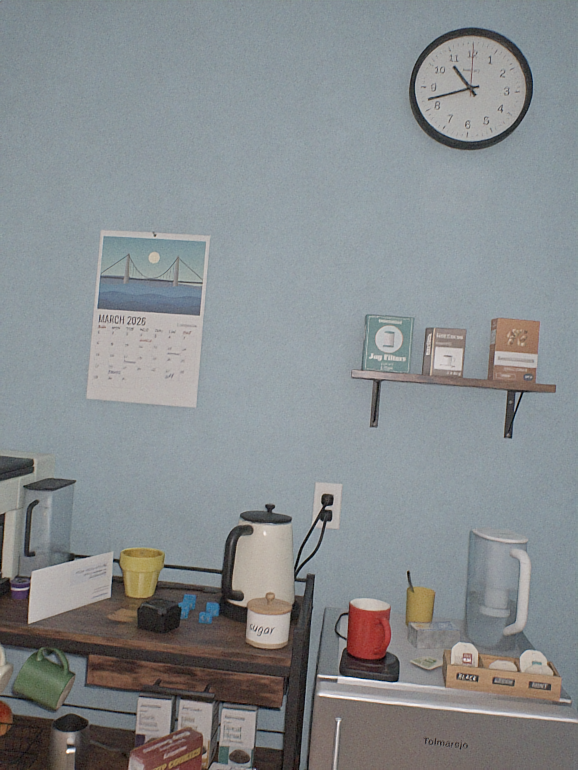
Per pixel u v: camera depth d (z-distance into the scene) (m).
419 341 1.733
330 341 1.752
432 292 1.731
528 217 1.713
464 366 1.722
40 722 1.740
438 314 1.729
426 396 1.729
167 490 1.784
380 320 1.649
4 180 1.834
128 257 1.798
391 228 1.742
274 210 1.769
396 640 1.497
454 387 1.724
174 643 1.328
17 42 1.837
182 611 1.473
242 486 1.767
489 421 1.715
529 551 1.702
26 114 1.831
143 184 1.800
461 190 1.728
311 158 1.762
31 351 1.821
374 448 1.739
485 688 1.251
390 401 1.737
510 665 1.249
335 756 1.173
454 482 1.721
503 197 1.719
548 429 1.702
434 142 1.736
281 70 1.772
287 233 1.765
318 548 1.659
